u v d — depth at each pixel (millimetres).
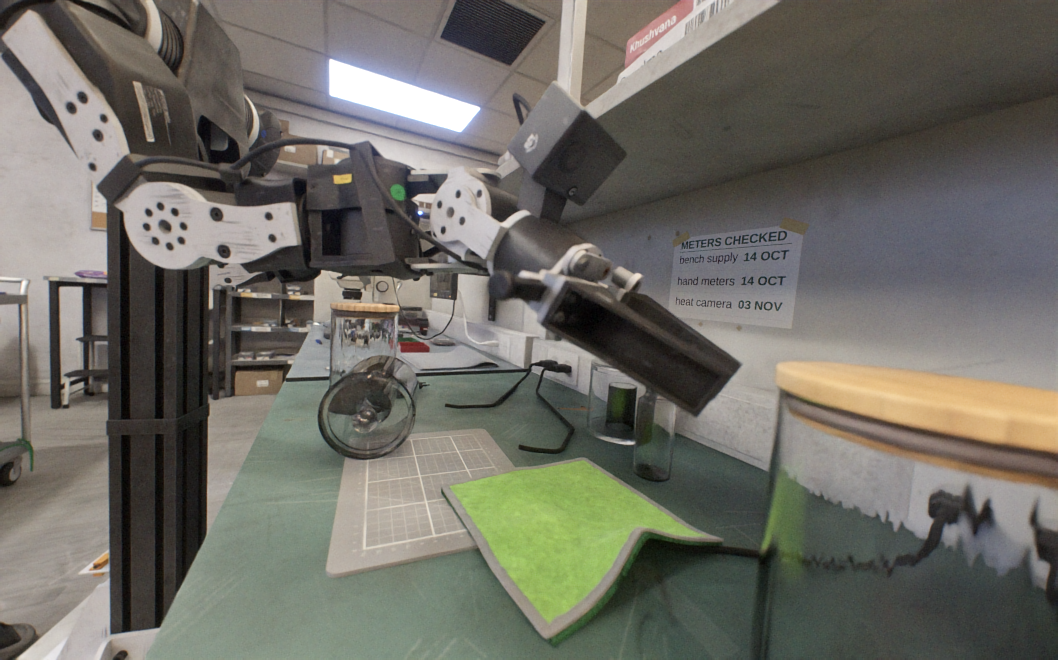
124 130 253
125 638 406
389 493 342
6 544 1256
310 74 2878
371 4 2131
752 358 518
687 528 312
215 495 1619
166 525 413
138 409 398
